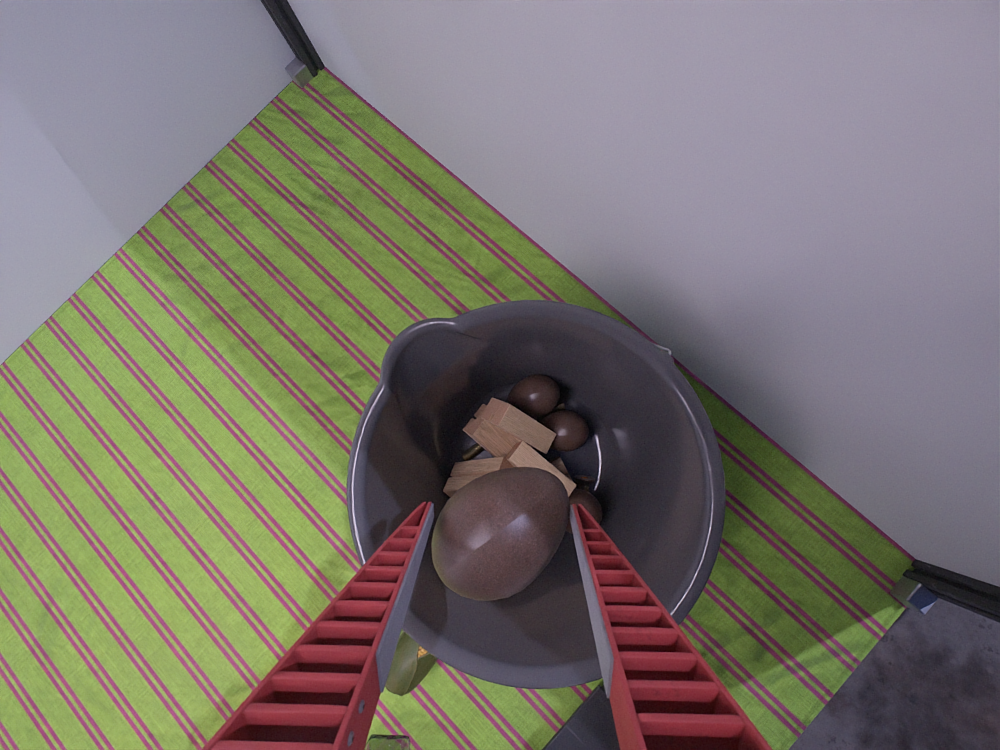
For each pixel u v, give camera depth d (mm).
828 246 264
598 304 614
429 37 410
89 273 686
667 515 394
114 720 582
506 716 542
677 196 330
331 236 666
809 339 348
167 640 592
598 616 132
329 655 118
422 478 482
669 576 349
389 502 401
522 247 637
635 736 95
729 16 204
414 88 525
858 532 540
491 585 175
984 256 204
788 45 195
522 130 419
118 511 627
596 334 375
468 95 442
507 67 359
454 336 397
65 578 618
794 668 523
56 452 649
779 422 510
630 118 302
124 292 682
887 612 524
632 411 452
